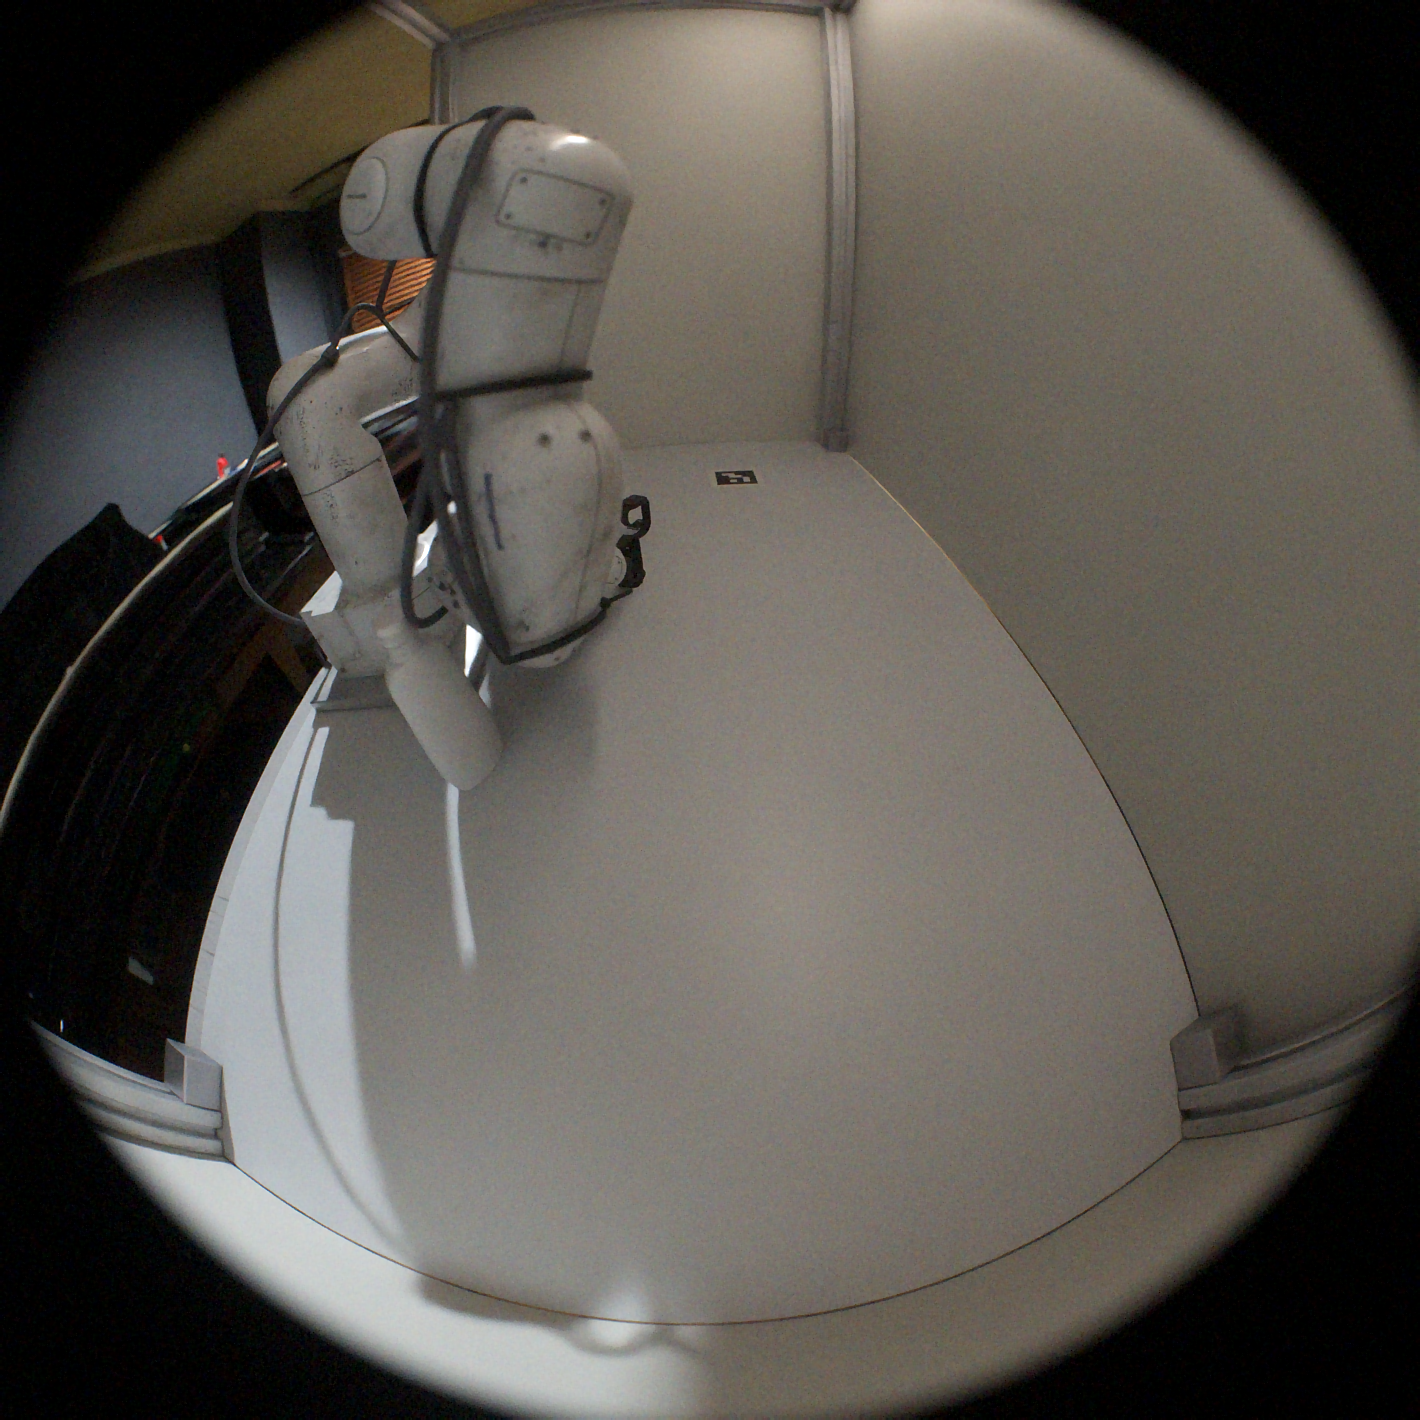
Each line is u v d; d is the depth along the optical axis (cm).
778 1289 7.3
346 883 22.2
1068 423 25.2
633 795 27.8
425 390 10.5
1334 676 7.6
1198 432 14.0
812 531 52.1
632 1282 7.6
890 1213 10.1
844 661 35.9
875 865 23.9
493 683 35.3
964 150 19.6
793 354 68.5
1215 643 16.0
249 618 72.2
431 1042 16.2
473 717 26.3
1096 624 26.7
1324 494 6.5
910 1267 7.2
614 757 29.9
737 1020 18.3
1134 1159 7.5
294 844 23.6
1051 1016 16.0
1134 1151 7.9
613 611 41.6
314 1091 11.9
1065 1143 10.3
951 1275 6.1
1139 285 13.1
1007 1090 13.7
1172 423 15.7
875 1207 10.5
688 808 27.1
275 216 82.7
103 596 38.0
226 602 71.7
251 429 171.3
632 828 26.2
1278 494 9.6
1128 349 16.8
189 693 53.3
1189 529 16.8
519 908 22.4
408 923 21.0
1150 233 9.5
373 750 30.2
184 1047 8.2
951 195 25.6
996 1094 13.7
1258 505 11.2
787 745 30.3
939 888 22.5
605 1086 15.8
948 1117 13.4
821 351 68.0
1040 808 25.3
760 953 20.8
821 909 22.3
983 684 33.6
